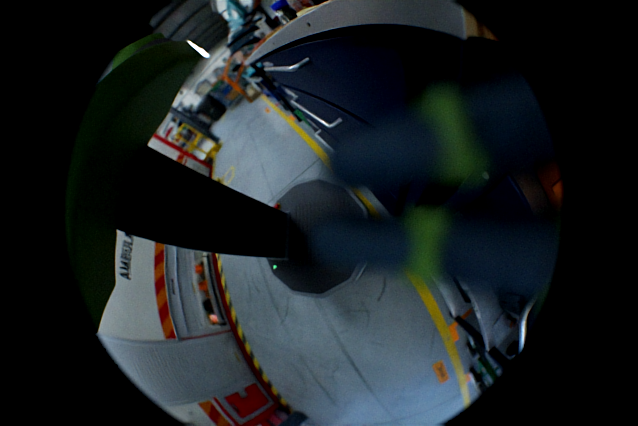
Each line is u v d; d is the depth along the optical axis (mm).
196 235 333
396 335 530
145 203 196
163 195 248
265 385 702
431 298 518
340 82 205
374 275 721
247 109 2645
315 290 594
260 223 591
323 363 627
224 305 1225
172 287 825
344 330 677
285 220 757
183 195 308
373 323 622
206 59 3520
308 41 144
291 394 556
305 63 203
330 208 681
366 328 627
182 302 828
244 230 508
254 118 2160
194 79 4082
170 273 893
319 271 615
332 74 198
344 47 111
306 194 770
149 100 76
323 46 134
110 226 73
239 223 492
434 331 424
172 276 896
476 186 100
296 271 665
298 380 617
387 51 75
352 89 197
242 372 707
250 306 1040
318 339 718
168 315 599
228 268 1307
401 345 485
